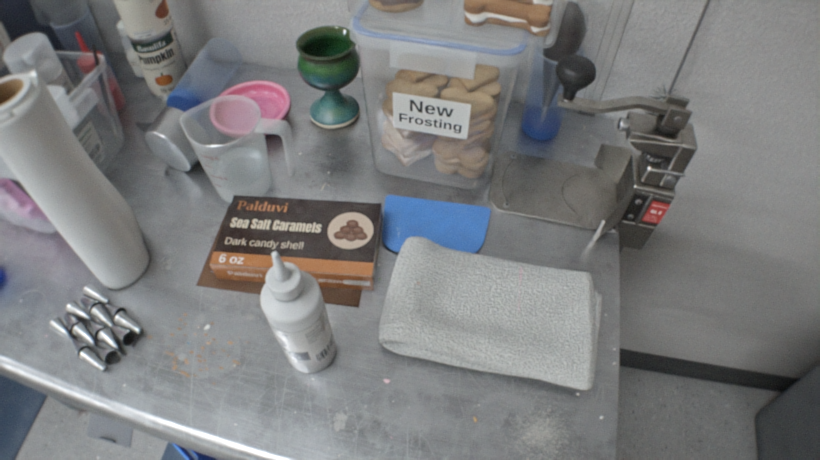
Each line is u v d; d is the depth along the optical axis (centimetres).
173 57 74.7
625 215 63.4
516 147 72.8
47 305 55.4
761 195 83.6
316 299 43.2
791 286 101.2
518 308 54.9
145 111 76.8
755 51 63.2
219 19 80.1
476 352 51.3
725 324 118.9
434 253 57.7
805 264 94.5
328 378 51.8
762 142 74.8
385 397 50.7
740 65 65.6
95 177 48.0
